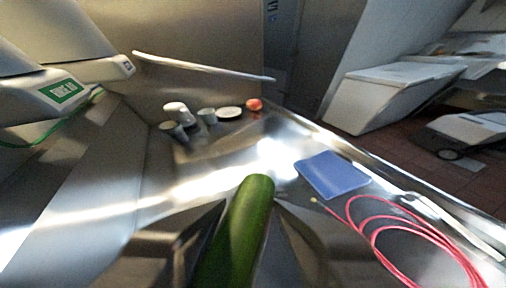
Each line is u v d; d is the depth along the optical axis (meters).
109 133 0.404
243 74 0.662
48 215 0.198
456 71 1.278
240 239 0.091
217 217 0.101
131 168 0.416
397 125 1.850
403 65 1.501
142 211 0.348
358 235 0.054
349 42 1.247
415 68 1.372
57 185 0.204
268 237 0.286
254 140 0.553
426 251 0.252
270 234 0.290
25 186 0.185
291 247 0.081
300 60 1.812
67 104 0.171
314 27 1.454
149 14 0.427
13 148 0.218
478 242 0.246
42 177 0.203
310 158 0.435
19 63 0.143
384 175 0.385
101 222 0.259
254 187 0.121
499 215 0.942
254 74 0.727
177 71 0.577
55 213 0.206
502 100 1.593
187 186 0.399
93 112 0.379
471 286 0.216
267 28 1.948
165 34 0.476
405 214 0.303
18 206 0.167
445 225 0.282
